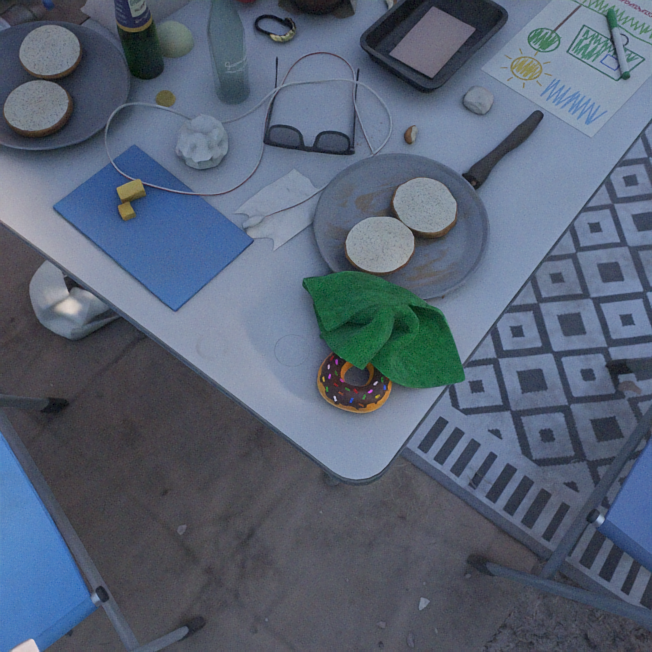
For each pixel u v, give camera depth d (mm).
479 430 1630
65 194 1062
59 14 2159
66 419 1631
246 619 1458
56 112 1093
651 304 1774
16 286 1773
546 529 1536
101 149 1098
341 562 1507
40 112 1091
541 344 1725
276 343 965
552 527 1537
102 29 1201
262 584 1487
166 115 1129
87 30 1170
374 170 1079
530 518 1545
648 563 1086
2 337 1713
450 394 1668
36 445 1603
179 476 1576
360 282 958
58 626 1032
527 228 1052
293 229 1039
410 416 925
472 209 1049
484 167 1063
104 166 1085
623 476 1574
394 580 1495
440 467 1590
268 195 1063
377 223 1014
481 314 990
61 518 1342
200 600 1472
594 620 1471
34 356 1695
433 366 951
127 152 1090
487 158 1076
